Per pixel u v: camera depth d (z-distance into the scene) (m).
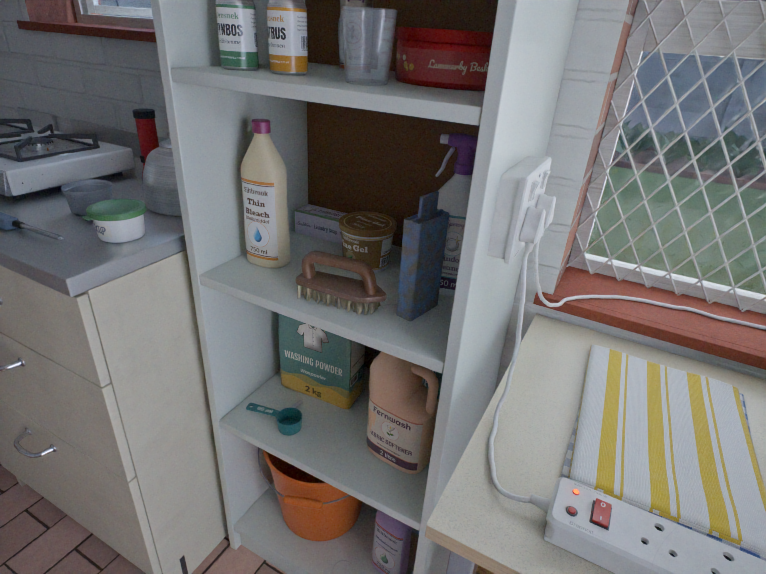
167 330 0.931
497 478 0.595
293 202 1.086
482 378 0.905
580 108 0.792
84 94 1.383
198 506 1.170
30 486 1.301
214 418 1.063
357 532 1.237
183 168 0.798
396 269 0.959
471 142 0.753
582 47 0.757
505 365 1.058
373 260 0.919
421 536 0.875
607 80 0.758
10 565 1.213
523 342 0.863
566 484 0.546
